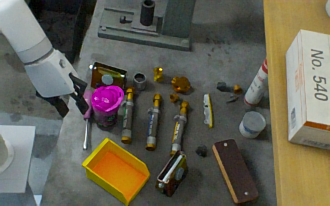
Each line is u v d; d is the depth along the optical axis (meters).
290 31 0.799
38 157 2.085
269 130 1.290
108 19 1.428
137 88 1.297
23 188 1.118
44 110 2.247
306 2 0.855
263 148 1.249
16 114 2.209
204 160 1.196
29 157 1.170
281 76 0.729
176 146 1.177
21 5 0.809
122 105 1.239
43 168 2.057
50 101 0.962
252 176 1.189
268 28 0.798
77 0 2.534
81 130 1.197
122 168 1.142
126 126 1.192
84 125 1.208
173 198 1.117
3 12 0.791
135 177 1.132
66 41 2.501
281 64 0.746
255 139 1.263
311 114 0.601
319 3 0.859
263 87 1.239
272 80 0.723
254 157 1.226
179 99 1.309
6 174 1.133
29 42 0.833
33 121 2.199
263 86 1.234
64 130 1.189
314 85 0.634
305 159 0.638
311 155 0.644
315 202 0.599
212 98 1.329
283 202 0.592
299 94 0.644
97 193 1.096
